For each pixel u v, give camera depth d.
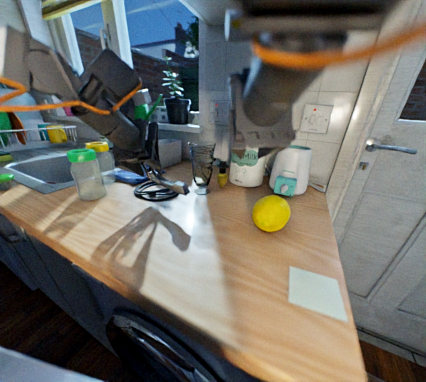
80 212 0.400
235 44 0.578
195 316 0.209
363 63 0.465
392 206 0.723
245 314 0.214
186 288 0.242
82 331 0.931
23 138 0.922
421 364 0.855
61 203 0.433
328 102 0.533
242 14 0.093
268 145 0.225
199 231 0.359
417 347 0.899
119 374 0.785
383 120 0.618
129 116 0.361
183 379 0.351
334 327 0.203
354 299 0.952
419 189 0.648
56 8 0.899
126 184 0.558
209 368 0.402
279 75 0.126
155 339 0.378
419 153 0.610
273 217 0.327
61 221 0.366
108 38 0.915
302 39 0.106
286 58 0.102
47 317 0.982
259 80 0.146
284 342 0.188
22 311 1.001
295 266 0.286
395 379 0.801
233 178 0.590
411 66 0.538
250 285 0.251
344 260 0.909
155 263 0.279
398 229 0.746
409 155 0.624
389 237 0.774
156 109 0.875
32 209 0.402
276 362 0.172
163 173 0.664
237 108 0.214
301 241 0.344
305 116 0.567
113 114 0.284
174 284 0.247
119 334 0.424
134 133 0.348
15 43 0.191
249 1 0.086
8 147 0.860
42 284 0.933
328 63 0.080
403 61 0.541
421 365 0.852
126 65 0.278
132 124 0.347
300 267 0.284
